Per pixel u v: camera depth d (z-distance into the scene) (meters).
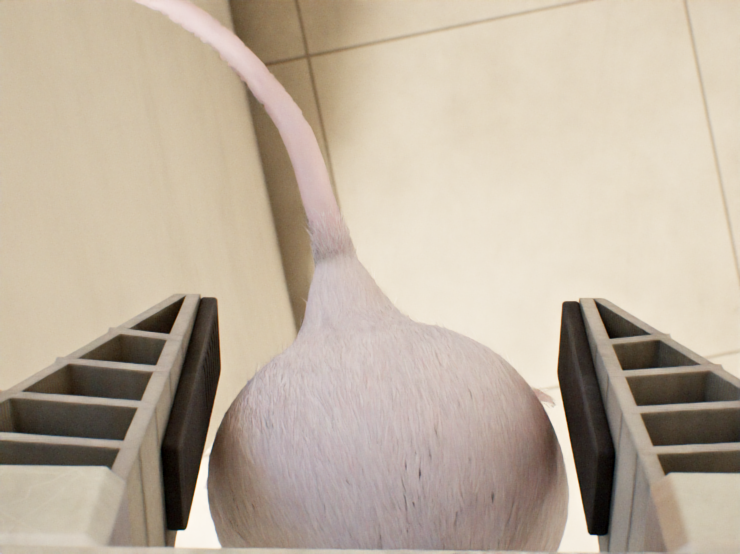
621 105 1.134
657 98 1.134
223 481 0.154
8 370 0.345
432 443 0.146
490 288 1.141
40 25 0.454
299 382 0.152
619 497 0.136
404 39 1.136
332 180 1.140
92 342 0.151
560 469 0.159
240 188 0.943
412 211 1.140
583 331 0.160
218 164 0.850
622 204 1.137
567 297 1.140
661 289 1.139
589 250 1.138
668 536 0.109
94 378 0.146
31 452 0.128
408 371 0.150
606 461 0.139
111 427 0.136
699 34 1.132
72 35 0.501
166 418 0.142
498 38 1.134
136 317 0.159
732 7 1.131
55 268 0.410
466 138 1.137
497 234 1.139
